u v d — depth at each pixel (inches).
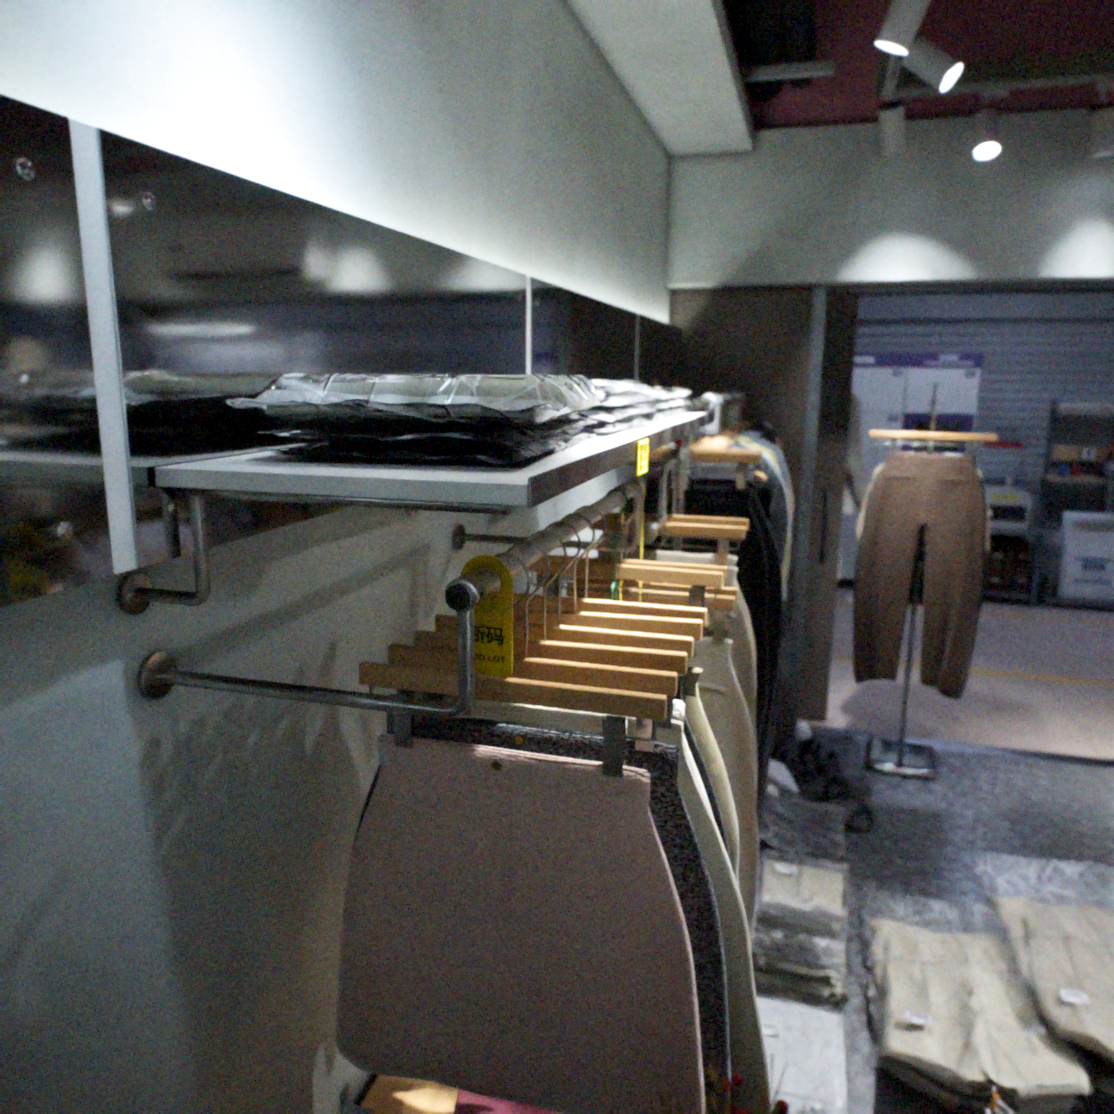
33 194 26.44
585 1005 38.70
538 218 81.73
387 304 48.55
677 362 151.54
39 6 29.33
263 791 44.90
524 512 83.52
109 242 29.40
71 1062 33.72
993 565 275.37
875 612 154.29
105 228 29.31
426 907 40.02
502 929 39.26
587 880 37.47
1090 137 122.42
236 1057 44.16
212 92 37.76
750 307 152.92
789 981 99.81
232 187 35.26
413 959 40.68
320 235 41.64
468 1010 40.60
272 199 37.85
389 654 41.31
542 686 36.29
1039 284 143.39
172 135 35.64
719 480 94.88
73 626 32.43
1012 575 275.90
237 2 38.94
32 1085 32.01
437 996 40.88
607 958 37.78
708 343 156.12
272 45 41.56
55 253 27.34
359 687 54.09
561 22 84.54
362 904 41.00
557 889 38.04
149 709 36.55
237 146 39.59
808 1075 82.67
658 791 38.79
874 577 154.15
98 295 29.22
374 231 46.61
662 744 38.46
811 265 143.38
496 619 34.05
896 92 127.37
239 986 44.01
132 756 35.78
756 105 142.83
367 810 40.22
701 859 38.82
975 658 222.37
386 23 51.88
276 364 38.93
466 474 30.44
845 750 162.44
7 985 30.67
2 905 30.26
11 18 28.37
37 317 26.86
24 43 28.88
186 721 38.83
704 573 57.04
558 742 39.71
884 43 85.52
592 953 38.03
